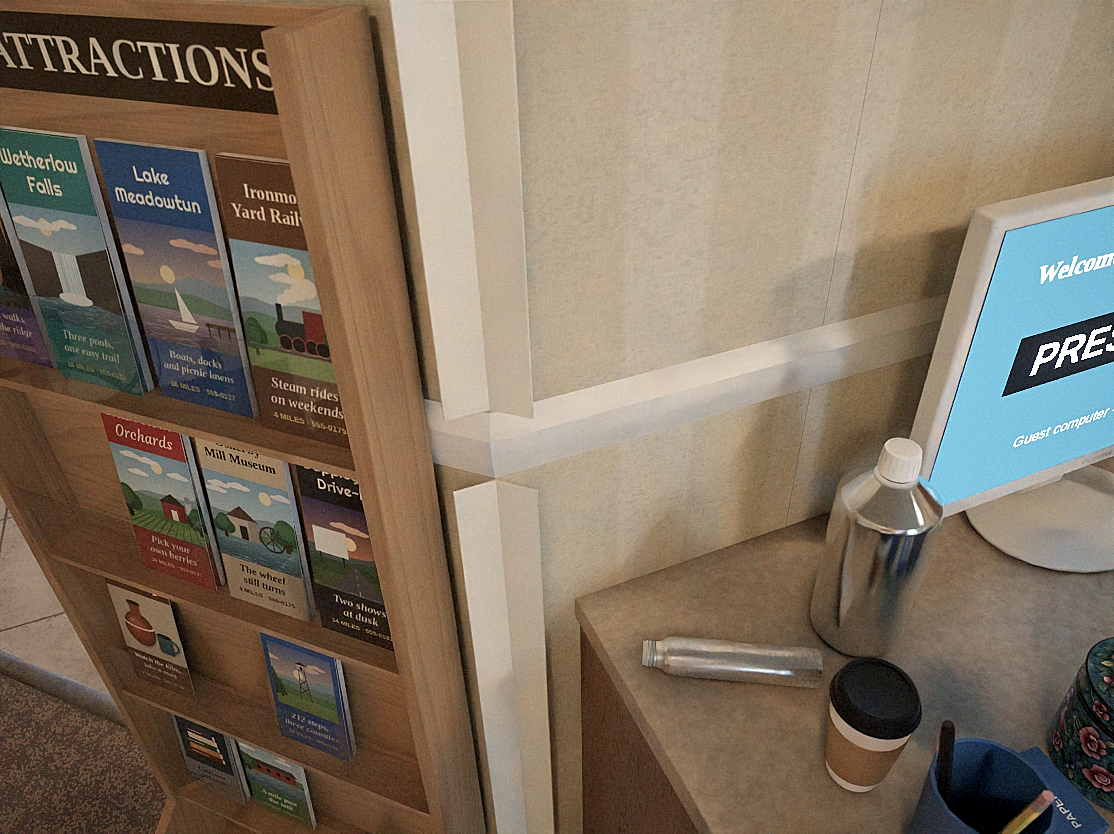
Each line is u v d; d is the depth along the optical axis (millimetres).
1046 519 895
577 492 767
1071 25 697
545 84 550
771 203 675
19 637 1775
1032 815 505
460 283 601
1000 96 709
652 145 605
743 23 581
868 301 781
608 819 965
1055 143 765
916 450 676
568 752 1000
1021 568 861
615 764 878
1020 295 667
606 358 695
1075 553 860
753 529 904
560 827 1090
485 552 759
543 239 612
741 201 663
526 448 692
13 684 1677
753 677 741
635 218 633
